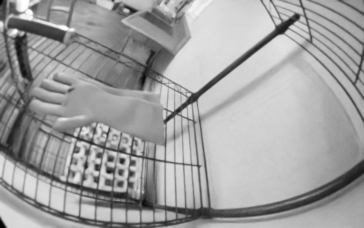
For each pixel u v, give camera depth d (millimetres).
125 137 520
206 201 339
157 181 608
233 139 365
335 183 73
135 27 909
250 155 300
